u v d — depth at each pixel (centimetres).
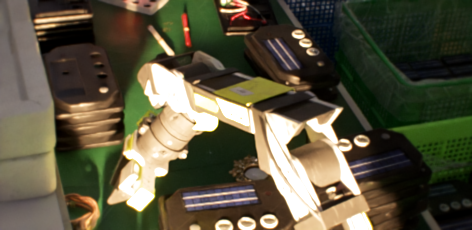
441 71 263.9
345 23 248.5
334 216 93.0
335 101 160.1
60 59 149.3
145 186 117.6
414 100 222.6
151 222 132.1
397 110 226.8
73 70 147.5
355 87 248.0
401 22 261.5
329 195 99.7
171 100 115.1
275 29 167.1
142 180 118.4
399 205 128.3
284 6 186.6
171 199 122.9
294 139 150.4
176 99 113.6
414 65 265.5
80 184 137.9
